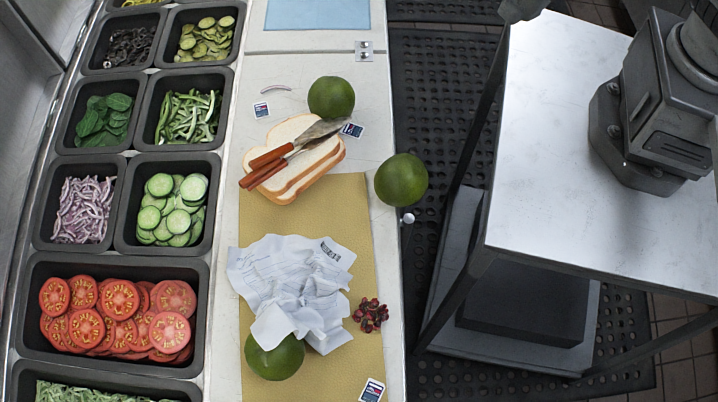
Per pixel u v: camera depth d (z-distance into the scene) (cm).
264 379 61.8
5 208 72.1
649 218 74.6
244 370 62.2
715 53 54.7
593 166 78.6
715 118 57.8
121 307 70.5
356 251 69.8
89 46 91.3
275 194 69.2
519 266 138.6
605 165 78.8
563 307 133.2
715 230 73.7
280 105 80.9
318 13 90.2
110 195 79.8
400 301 67.4
